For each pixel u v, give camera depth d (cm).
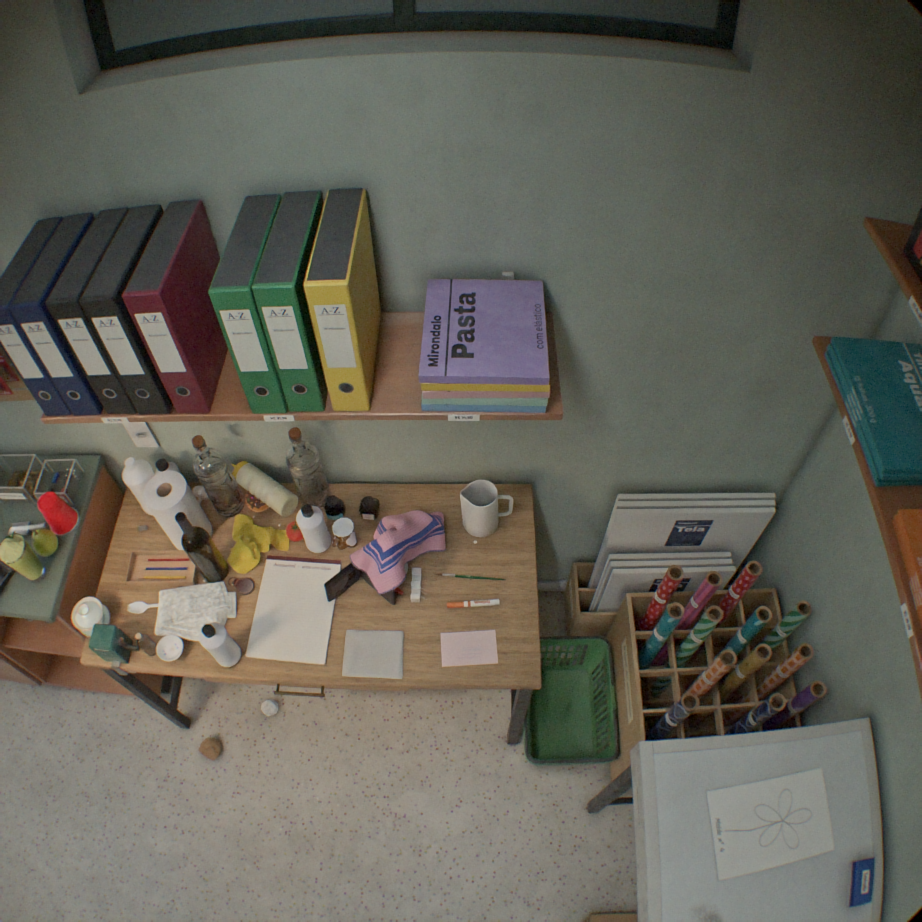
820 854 125.2
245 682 179.4
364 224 124.0
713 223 129.4
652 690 230.5
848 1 85.2
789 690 188.8
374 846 210.1
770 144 113.3
